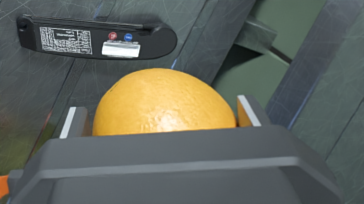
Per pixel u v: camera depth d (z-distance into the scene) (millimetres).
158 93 259
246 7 556
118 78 548
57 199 179
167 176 183
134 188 179
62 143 209
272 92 589
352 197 534
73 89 536
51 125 544
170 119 250
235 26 561
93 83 543
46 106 538
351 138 506
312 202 182
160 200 171
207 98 263
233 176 178
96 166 190
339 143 504
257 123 228
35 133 546
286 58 588
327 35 478
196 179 179
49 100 537
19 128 539
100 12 514
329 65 469
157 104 255
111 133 261
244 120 249
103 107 274
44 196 193
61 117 547
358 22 460
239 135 197
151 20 534
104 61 537
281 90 507
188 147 194
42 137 546
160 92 260
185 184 177
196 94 262
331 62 468
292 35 591
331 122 493
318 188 180
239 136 197
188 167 184
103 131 266
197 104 257
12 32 502
